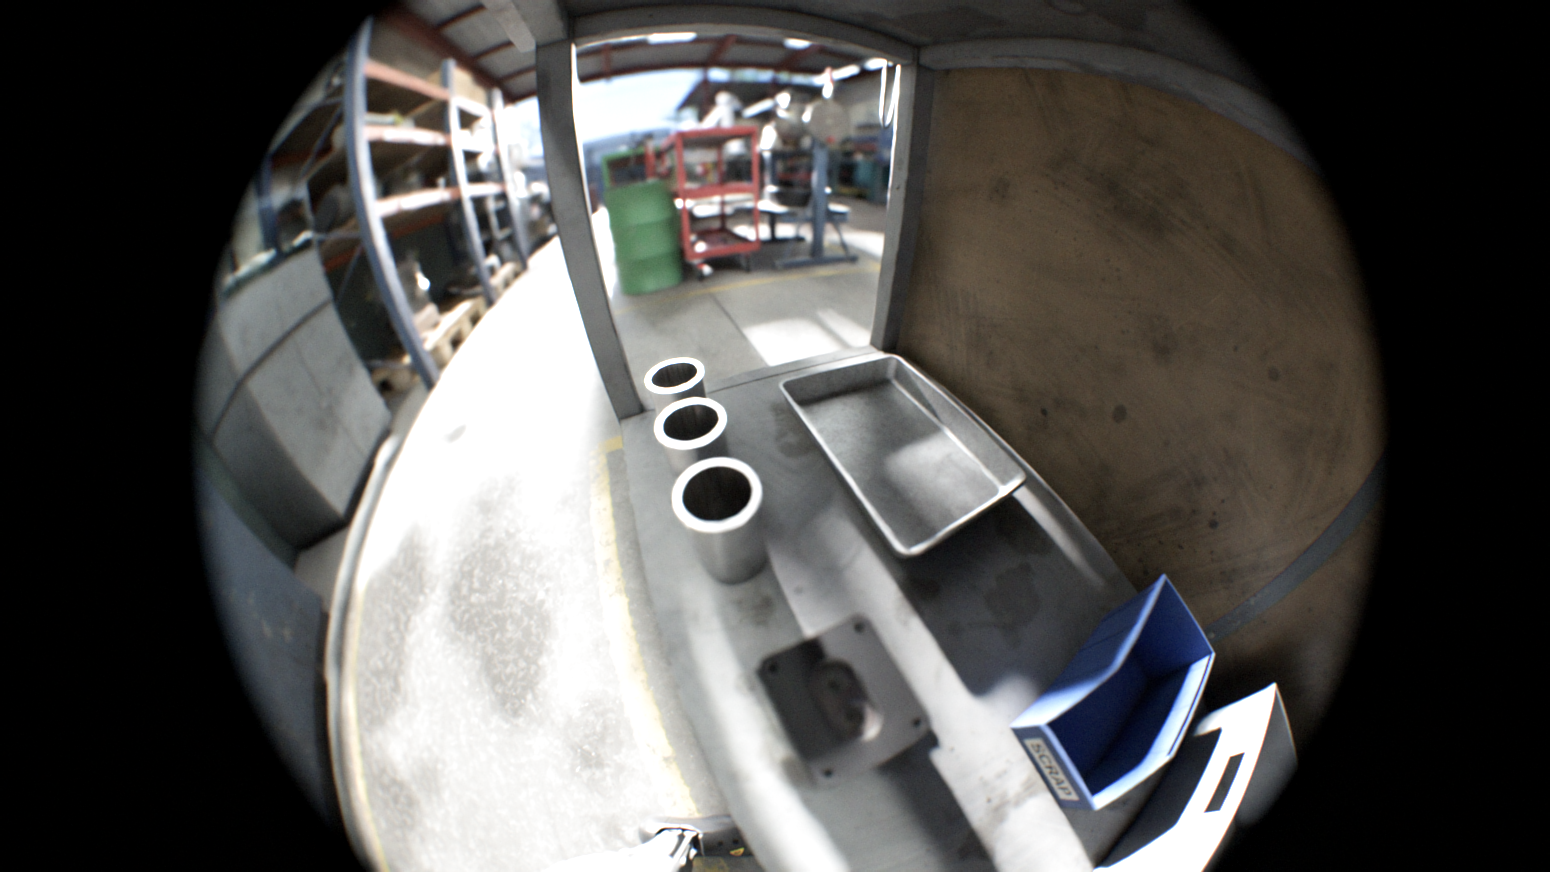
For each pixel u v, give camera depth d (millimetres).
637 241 1354
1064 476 470
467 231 1343
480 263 1551
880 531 409
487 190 1501
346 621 281
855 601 368
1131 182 195
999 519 442
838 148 5525
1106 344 339
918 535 427
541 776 267
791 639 336
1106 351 342
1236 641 130
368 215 389
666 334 1209
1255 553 131
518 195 2747
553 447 783
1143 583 327
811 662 252
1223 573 182
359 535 475
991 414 601
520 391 977
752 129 1120
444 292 1916
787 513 456
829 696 240
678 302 1444
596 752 325
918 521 443
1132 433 332
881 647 260
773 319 1284
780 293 1496
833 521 447
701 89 4608
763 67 4105
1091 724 208
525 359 1144
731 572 355
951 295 594
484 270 1608
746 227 2897
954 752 232
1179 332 223
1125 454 350
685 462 375
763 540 386
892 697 227
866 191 5804
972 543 416
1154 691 189
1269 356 100
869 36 265
